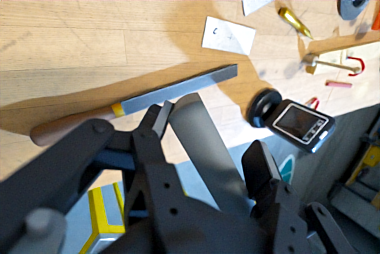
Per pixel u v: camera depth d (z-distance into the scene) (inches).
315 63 16.29
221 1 10.95
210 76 12.18
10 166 9.60
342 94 23.68
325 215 3.74
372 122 148.81
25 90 8.51
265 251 2.59
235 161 82.00
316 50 17.20
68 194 2.50
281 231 2.73
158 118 4.02
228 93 14.44
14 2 7.16
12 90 8.29
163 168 2.71
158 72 11.07
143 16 9.41
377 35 21.22
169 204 2.31
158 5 9.50
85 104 9.96
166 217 2.17
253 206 4.44
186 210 2.35
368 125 147.42
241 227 2.79
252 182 4.69
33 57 8.13
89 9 8.30
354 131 138.14
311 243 209.27
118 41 9.38
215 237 2.50
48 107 9.23
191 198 2.86
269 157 4.73
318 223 3.60
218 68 12.96
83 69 9.21
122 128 11.58
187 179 72.02
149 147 3.20
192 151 4.19
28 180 2.05
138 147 3.09
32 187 2.02
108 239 15.79
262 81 15.64
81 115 9.43
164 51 10.68
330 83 20.43
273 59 15.09
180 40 10.83
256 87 15.62
